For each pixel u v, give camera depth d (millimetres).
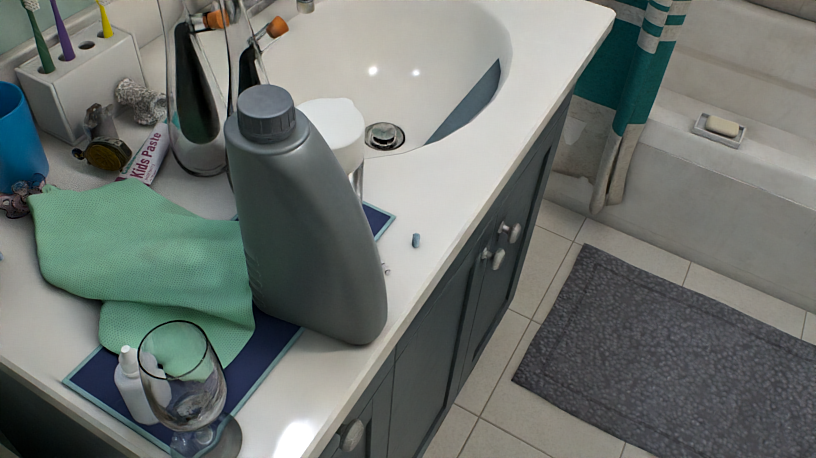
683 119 1670
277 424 569
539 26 1012
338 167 522
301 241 536
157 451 548
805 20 2028
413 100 1091
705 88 2226
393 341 651
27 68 737
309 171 498
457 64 1093
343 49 1074
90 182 744
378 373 770
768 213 1649
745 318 1733
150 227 702
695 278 1828
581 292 1760
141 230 697
